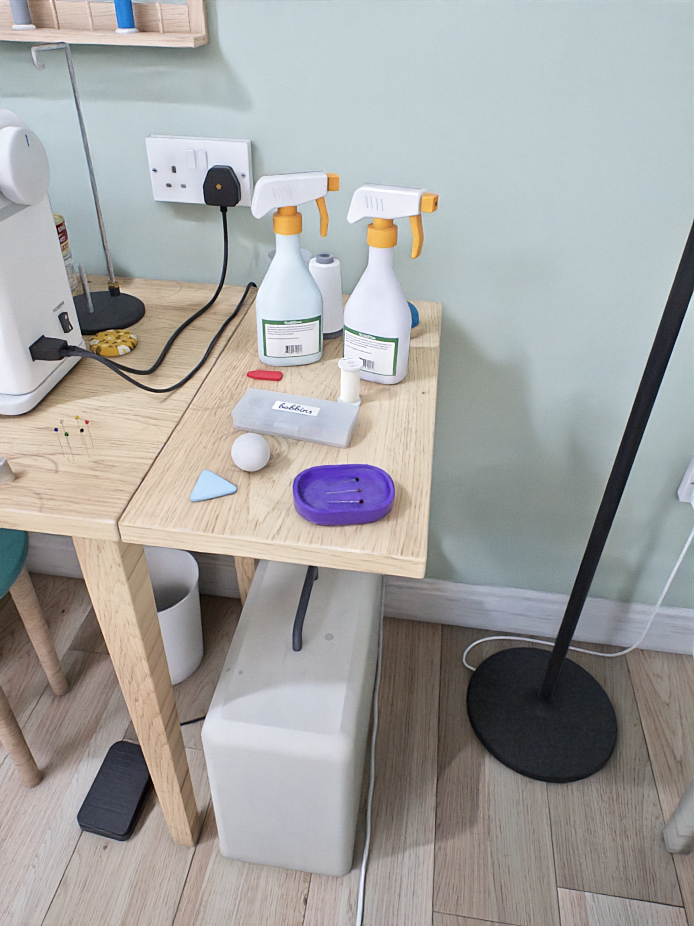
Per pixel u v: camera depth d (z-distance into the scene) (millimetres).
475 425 1159
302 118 909
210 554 1440
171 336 889
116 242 1054
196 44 828
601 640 1412
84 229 1049
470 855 1077
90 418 739
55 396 774
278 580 1075
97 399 770
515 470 1203
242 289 1033
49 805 1127
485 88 858
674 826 1067
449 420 1161
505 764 1193
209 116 925
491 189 929
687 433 1110
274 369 835
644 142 868
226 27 859
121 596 723
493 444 1177
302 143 928
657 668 1370
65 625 1429
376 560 586
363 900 1022
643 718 1279
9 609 1460
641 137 865
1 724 1029
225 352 868
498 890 1037
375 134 908
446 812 1131
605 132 868
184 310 968
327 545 588
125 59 897
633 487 1189
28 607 1136
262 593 1052
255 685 919
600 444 1146
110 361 748
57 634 1409
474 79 854
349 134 913
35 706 1276
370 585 1076
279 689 915
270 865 1058
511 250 974
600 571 1318
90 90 927
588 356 1054
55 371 778
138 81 911
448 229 969
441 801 1145
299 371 833
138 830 1097
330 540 593
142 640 768
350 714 891
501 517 1272
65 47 788
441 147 906
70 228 1051
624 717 1280
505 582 1372
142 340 890
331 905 1016
